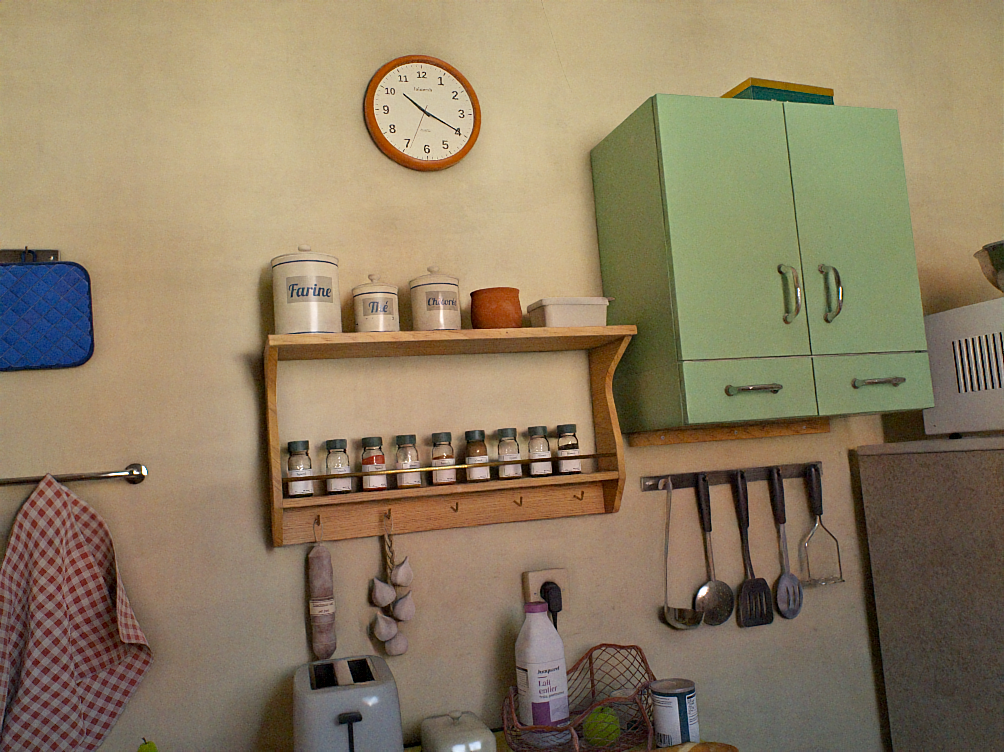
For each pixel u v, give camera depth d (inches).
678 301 61.28
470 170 70.49
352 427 65.06
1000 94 89.76
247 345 63.42
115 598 58.14
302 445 60.89
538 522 68.69
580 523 69.78
